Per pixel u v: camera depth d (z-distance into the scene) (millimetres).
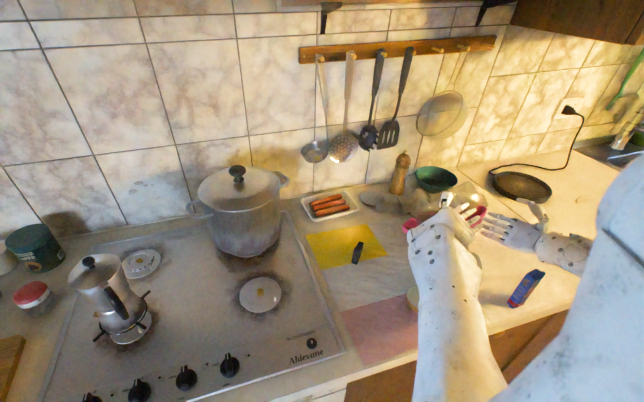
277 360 614
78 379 589
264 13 709
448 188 1017
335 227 938
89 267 545
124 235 909
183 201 943
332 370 606
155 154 830
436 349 333
